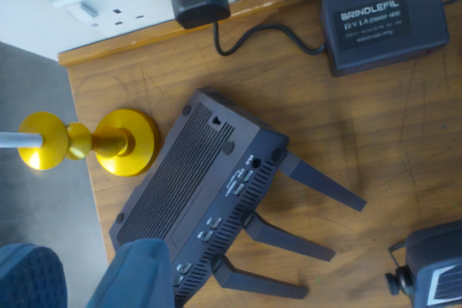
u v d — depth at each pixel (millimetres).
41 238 1444
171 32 442
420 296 332
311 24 428
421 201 413
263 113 443
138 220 426
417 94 410
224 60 449
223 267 361
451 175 406
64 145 317
